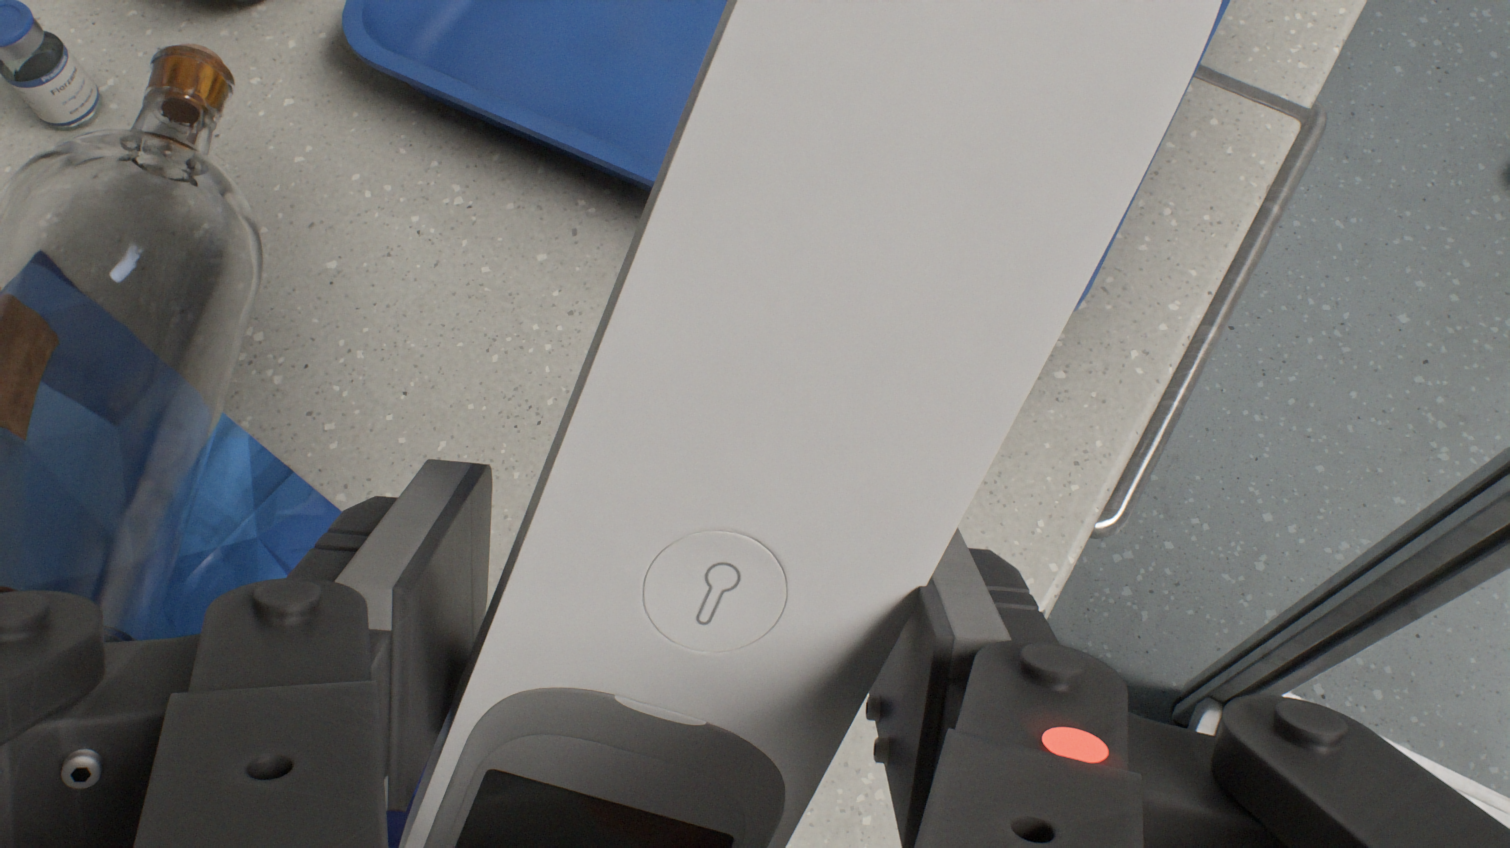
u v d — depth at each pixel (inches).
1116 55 3.79
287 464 16.31
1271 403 54.36
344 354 17.00
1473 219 57.98
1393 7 63.67
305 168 18.41
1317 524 51.88
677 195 3.92
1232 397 54.57
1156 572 51.29
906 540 4.46
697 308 4.07
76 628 3.57
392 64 17.43
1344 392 54.44
